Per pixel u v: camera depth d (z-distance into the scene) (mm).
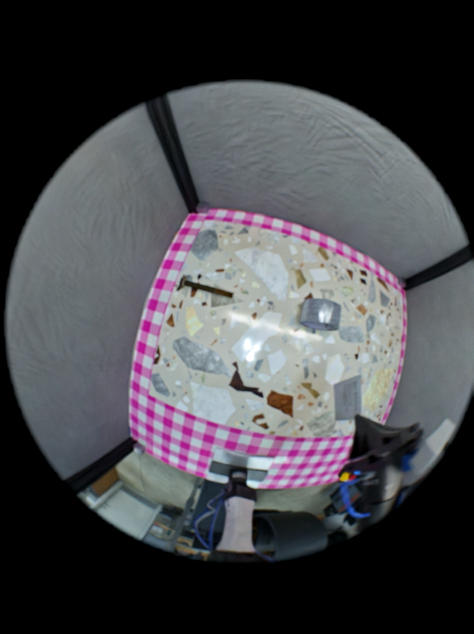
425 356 242
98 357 248
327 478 314
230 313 410
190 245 442
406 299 405
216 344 399
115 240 219
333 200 285
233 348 397
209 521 369
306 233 444
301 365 388
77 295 160
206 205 428
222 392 382
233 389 383
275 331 401
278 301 412
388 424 312
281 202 374
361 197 216
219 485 936
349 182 194
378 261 419
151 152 136
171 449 354
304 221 425
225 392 382
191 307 414
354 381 200
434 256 153
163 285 426
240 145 186
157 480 1020
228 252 434
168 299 419
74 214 76
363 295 411
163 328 407
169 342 402
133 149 86
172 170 244
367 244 379
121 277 286
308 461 339
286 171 248
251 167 260
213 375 389
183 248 442
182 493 992
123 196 170
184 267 431
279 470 338
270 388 382
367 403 361
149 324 411
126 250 268
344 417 191
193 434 364
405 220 170
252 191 355
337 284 417
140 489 929
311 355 391
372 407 356
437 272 166
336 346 392
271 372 388
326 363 387
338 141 87
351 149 90
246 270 425
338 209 306
